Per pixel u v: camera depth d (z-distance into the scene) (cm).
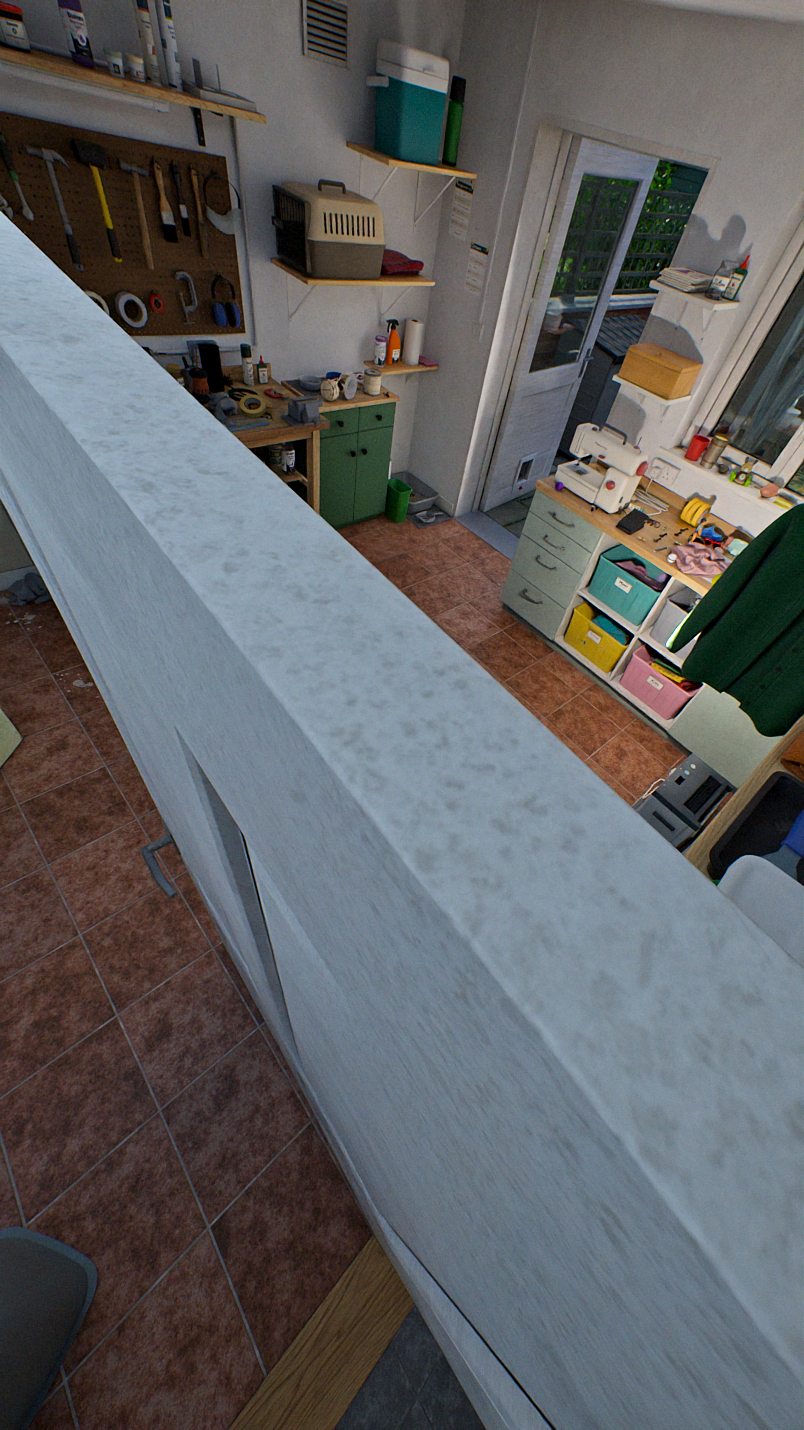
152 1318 135.0
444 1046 9.3
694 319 241.7
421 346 360.3
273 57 228.7
